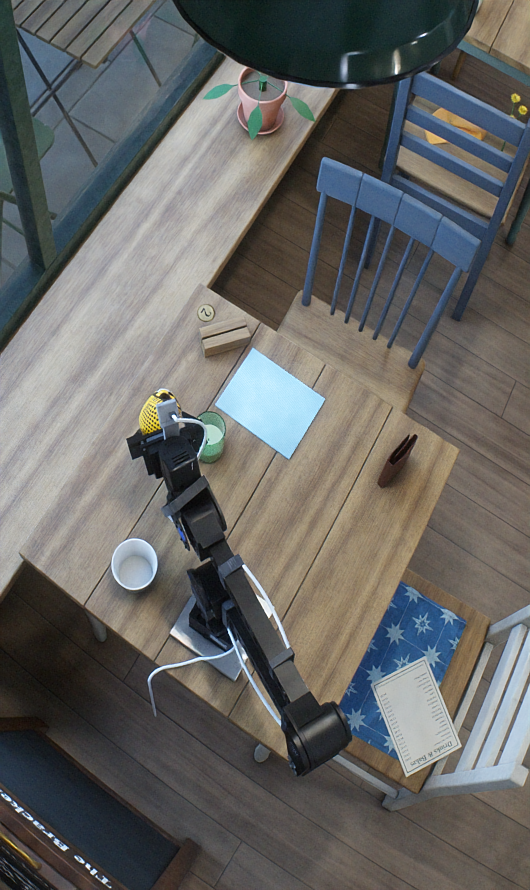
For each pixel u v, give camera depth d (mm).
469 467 2571
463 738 2158
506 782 1348
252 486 1792
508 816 2031
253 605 1324
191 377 1926
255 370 1926
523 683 1558
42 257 2136
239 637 1445
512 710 1532
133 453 1598
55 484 1941
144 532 1749
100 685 2287
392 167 2551
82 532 1752
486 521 2479
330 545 1720
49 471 1958
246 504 1774
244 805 2106
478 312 2849
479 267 2602
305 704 1185
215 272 2219
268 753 1991
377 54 677
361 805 2087
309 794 2112
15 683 2292
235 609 1456
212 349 1933
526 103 3329
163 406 1494
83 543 1740
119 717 2240
